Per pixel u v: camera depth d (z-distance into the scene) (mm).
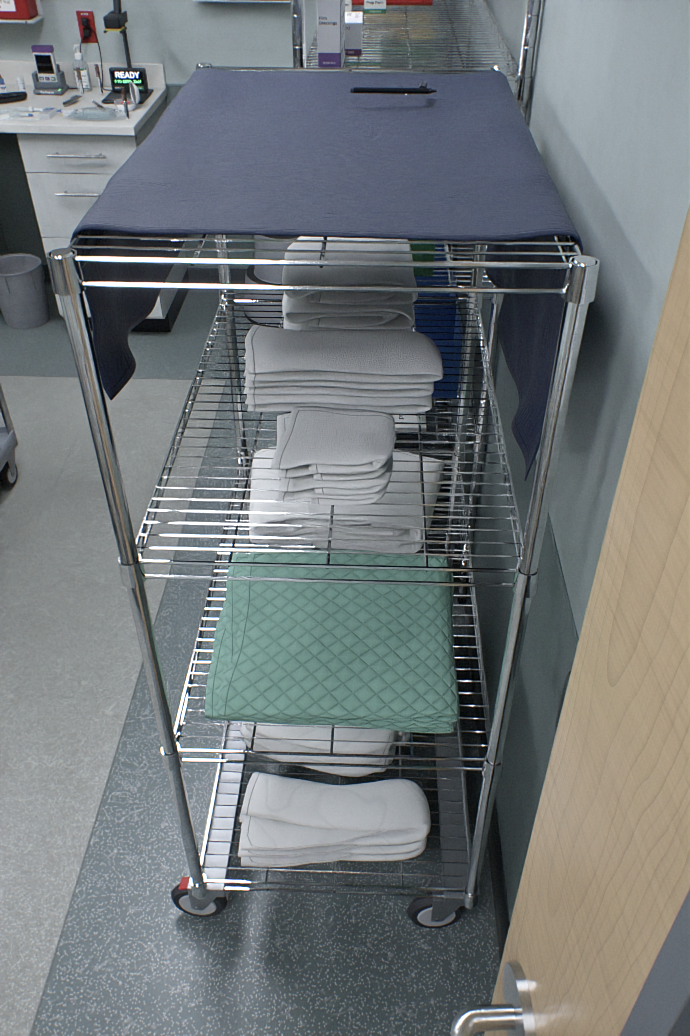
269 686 1442
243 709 1412
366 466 1190
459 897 1661
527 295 1235
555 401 949
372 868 1895
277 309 3868
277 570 1665
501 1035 843
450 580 1687
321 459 1184
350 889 1858
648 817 440
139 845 1940
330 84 1434
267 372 1372
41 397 3462
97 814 2001
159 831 1966
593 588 513
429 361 1376
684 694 391
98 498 2941
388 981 1714
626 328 994
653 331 898
